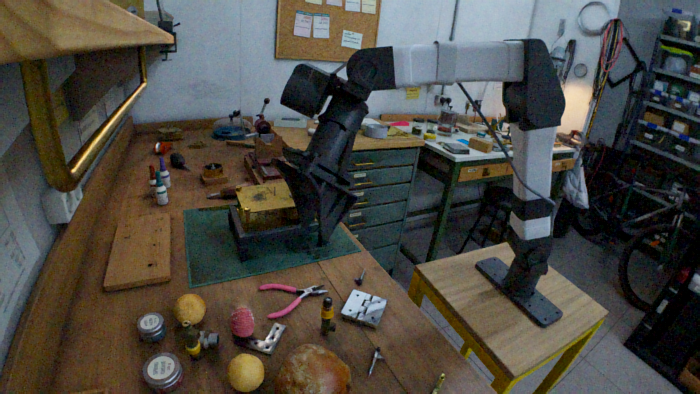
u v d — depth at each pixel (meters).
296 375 0.354
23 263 0.350
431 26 1.819
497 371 0.444
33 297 0.341
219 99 1.463
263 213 0.696
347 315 0.510
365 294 0.558
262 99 1.566
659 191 1.886
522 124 0.415
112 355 0.383
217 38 1.329
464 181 1.571
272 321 0.496
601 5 1.682
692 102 1.933
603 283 2.051
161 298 0.502
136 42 0.174
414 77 0.402
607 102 2.843
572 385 1.288
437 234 1.658
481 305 0.547
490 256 0.694
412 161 1.609
